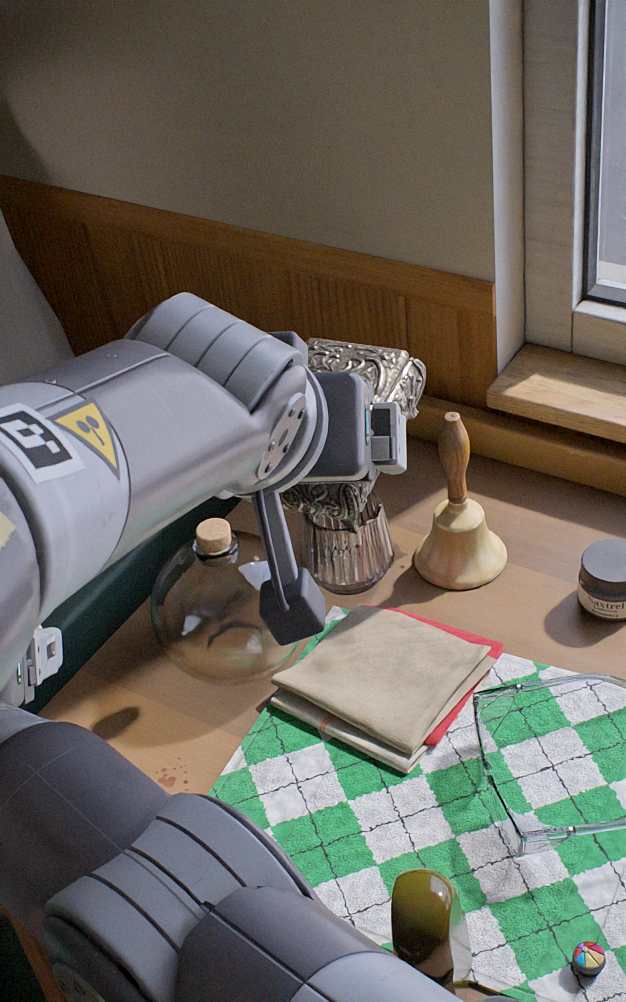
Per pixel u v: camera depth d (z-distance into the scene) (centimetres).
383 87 115.1
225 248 136.3
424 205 120.5
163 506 42.7
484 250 120.0
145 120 132.2
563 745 102.1
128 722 108.7
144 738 107.3
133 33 126.2
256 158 127.6
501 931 90.7
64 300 156.7
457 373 130.9
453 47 109.1
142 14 124.2
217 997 45.7
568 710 104.6
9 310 123.1
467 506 115.0
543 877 93.5
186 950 47.1
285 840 98.0
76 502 37.0
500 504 124.6
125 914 48.0
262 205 130.9
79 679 112.9
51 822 52.1
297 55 117.8
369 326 133.3
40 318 126.6
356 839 97.4
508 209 119.4
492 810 98.2
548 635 111.4
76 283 153.6
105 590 128.0
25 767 53.9
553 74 112.0
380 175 121.1
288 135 123.9
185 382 44.9
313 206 127.5
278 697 107.5
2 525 33.3
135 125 133.4
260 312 140.4
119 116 133.8
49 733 55.4
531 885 93.1
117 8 125.4
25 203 148.6
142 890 48.7
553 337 129.0
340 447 61.6
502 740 103.0
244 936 46.8
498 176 115.6
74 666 127.1
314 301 135.2
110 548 39.6
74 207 144.7
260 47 119.4
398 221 123.2
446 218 120.1
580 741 102.2
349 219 126.2
